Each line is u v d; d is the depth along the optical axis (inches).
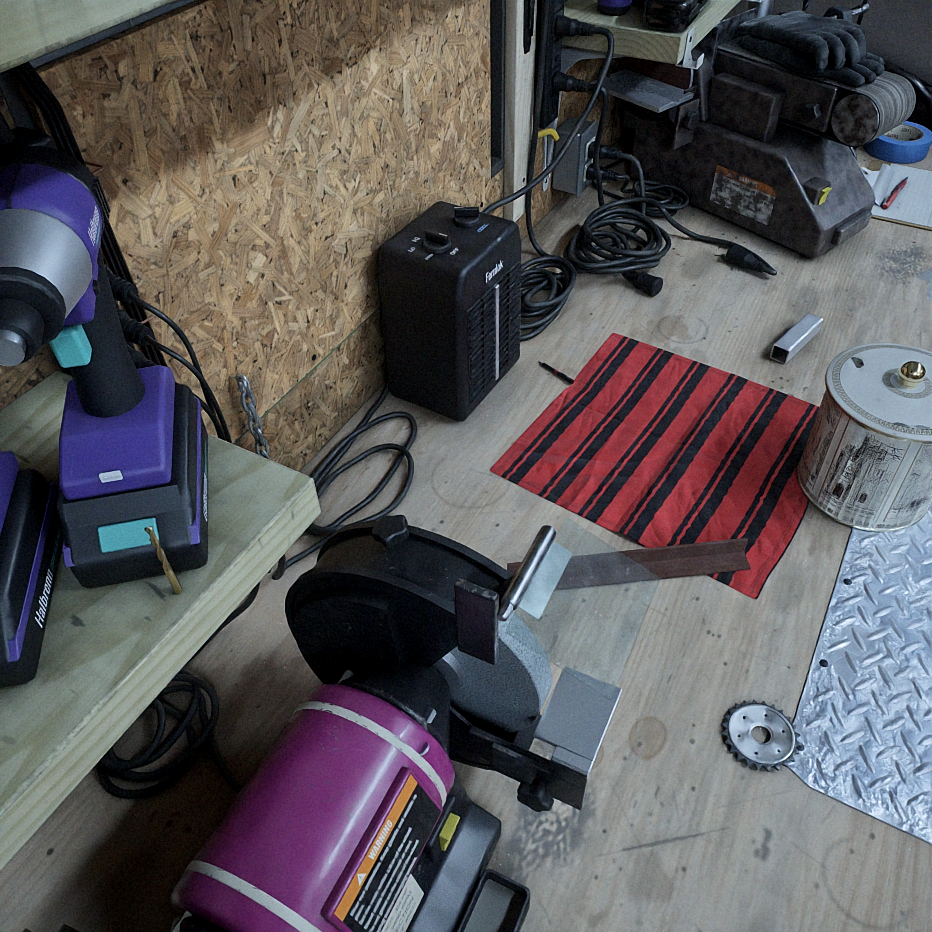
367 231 38.16
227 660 33.33
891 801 28.67
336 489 39.84
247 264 31.67
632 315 49.26
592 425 42.52
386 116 36.40
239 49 27.69
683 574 35.56
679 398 43.84
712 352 46.59
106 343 18.63
